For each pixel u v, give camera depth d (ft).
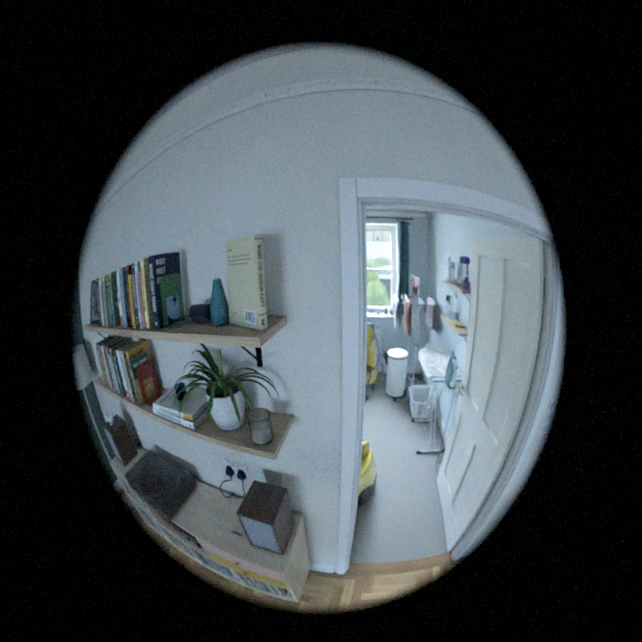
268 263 2.661
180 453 3.931
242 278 2.261
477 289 4.740
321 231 2.465
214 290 2.405
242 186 2.508
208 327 2.446
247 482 3.621
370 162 2.180
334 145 2.205
